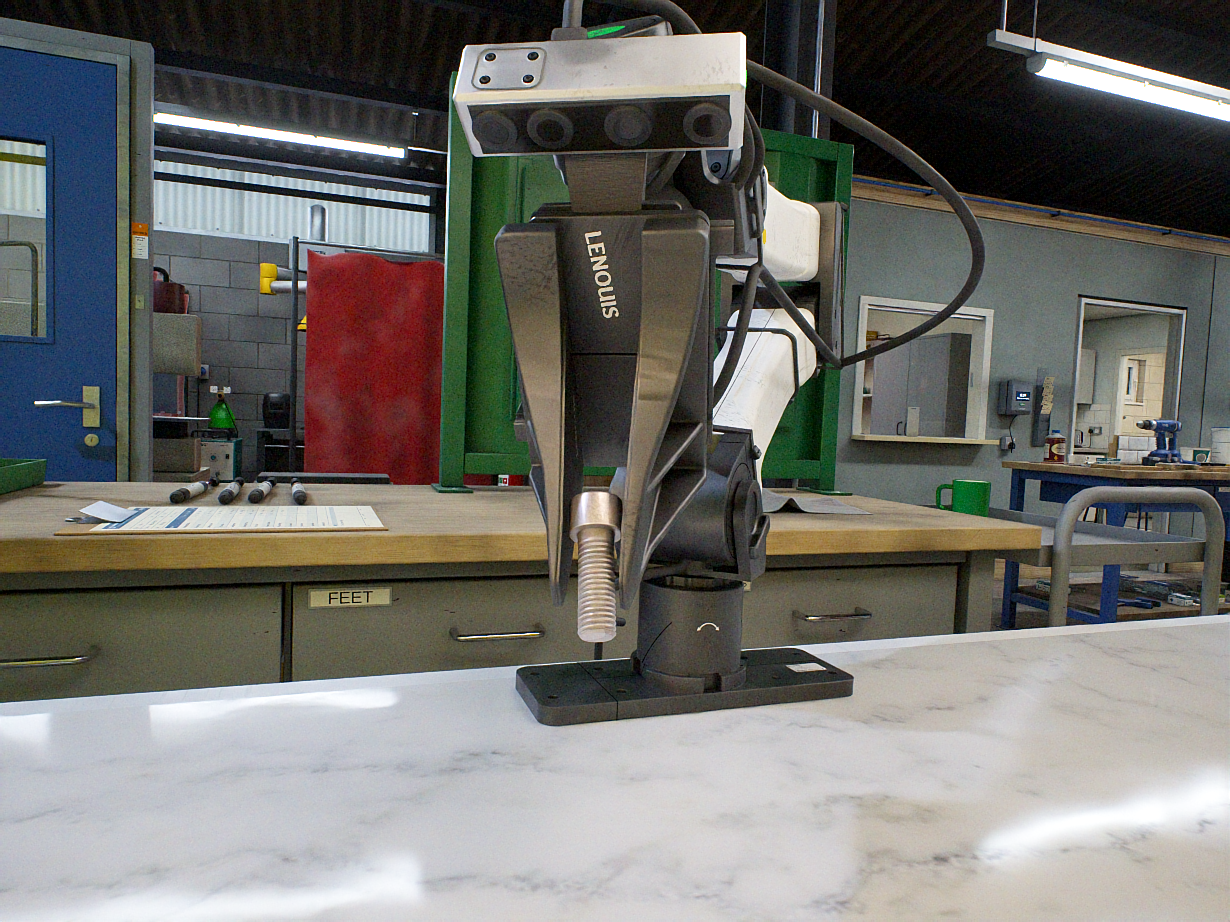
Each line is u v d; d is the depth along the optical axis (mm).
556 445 257
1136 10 5294
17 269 6214
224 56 5529
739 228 383
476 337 1453
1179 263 6026
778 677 479
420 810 321
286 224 7055
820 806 339
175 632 890
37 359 2204
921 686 503
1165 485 3752
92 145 2211
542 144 255
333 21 5222
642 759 378
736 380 516
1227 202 8315
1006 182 7764
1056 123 6596
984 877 289
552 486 254
